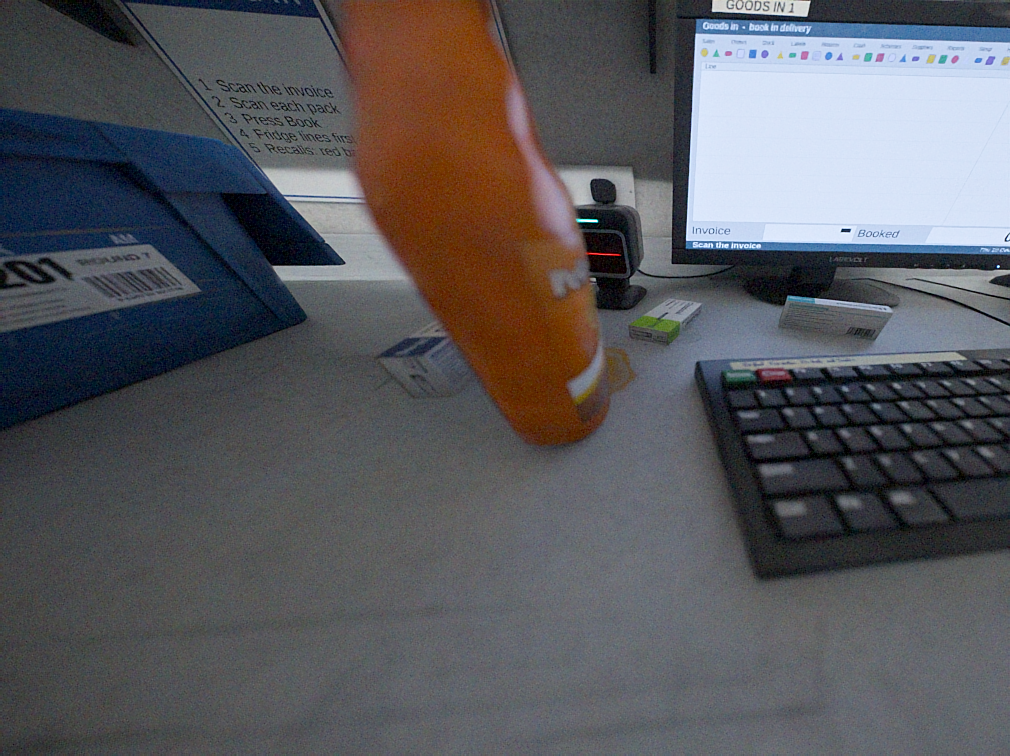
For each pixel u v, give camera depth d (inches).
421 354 6.87
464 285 3.44
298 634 3.58
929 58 10.29
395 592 3.98
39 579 4.04
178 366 8.89
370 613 3.78
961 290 19.05
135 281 7.99
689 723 3.03
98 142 7.08
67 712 3.02
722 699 3.18
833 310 11.44
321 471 5.70
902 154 12.00
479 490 5.39
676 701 3.16
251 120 14.31
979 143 11.78
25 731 2.91
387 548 4.48
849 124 11.40
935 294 17.67
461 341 4.08
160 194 8.26
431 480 5.57
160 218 8.37
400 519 4.88
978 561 4.46
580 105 14.85
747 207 13.18
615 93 14.62
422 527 4.77
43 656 3.38
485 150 2.97
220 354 9.76
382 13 2.64
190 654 3.41
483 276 3.41
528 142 3.57
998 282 20.31
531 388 4.83
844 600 3.99
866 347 11.13
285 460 5.92
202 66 12.98
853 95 10.88
